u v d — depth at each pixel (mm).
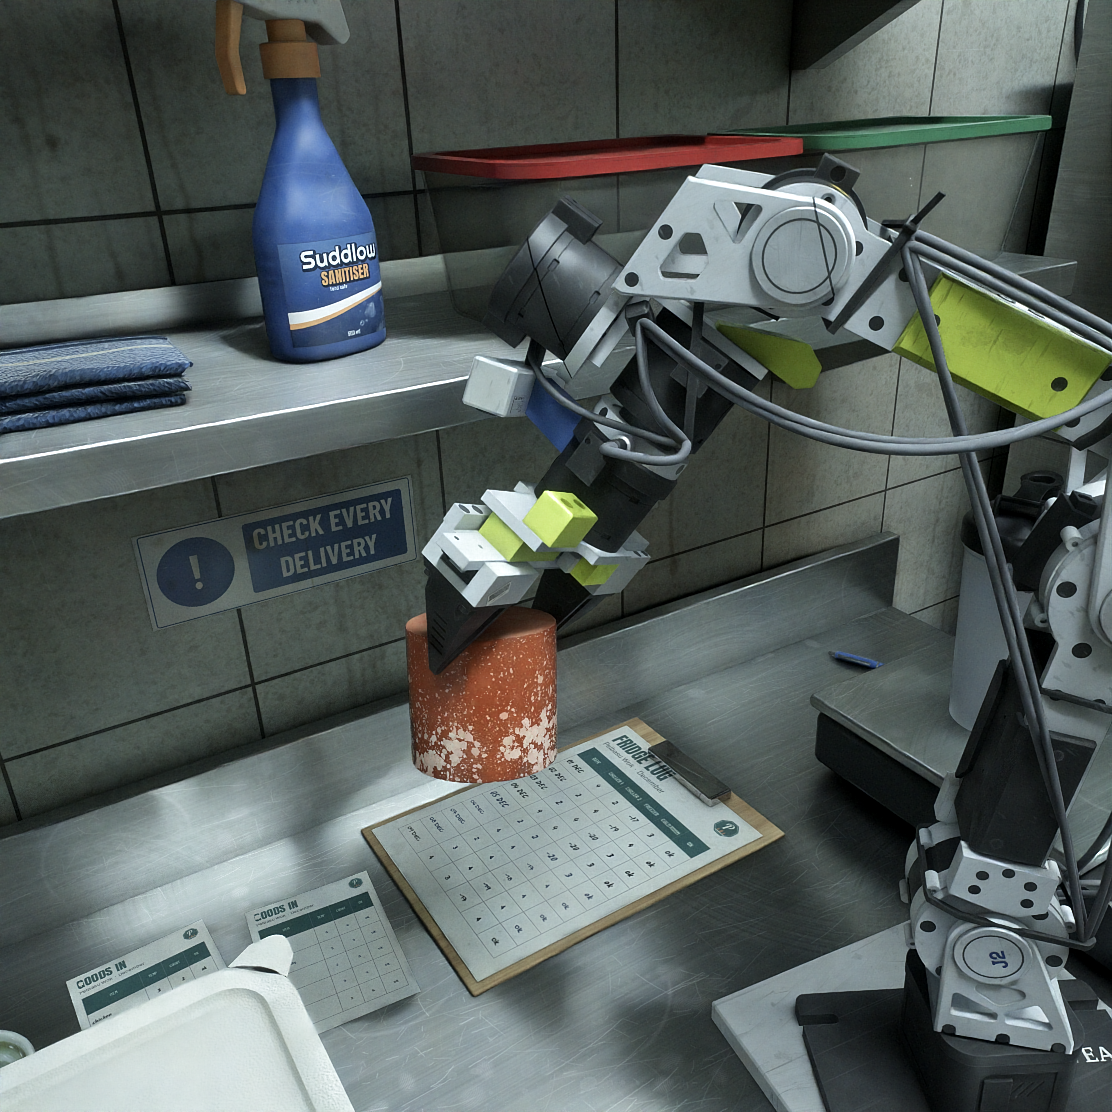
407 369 626
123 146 710
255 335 730
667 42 898
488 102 832
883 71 1035
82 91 687
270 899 873
